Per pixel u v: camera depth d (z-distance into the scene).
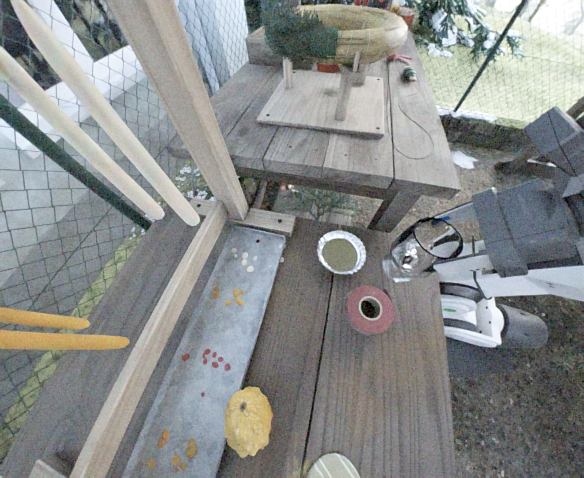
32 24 0.078
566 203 0.165
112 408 0.205
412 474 0.228
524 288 0.375
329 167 0.378
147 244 0.412
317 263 0.382
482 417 0.760
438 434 0.247
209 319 0.329
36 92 0.115
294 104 0.485
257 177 0.507
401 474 0.228
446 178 0.357
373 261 0.381
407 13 0.739
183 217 0.218
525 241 0.178
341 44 0.312
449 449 0.238
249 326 0.322
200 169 0.294
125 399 0.219
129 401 0.226
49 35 0.084
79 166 0.455
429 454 0.237
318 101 0.491
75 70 0.098
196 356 0.300
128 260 0.393
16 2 0.071
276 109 0.474
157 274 0.376
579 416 0.730
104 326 0.327
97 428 0.195
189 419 0.260
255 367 0.295
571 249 0.163
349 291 0.352
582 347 0.867
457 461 0.694
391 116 0.473
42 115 0.124
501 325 0.648
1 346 0.090
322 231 0.419
